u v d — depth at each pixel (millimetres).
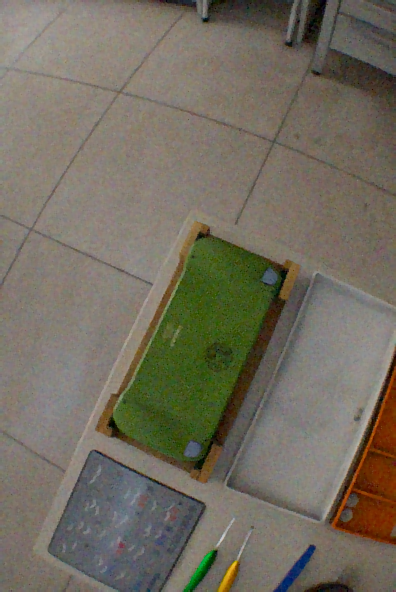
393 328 426
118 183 1323
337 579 359
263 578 365
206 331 399
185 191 1307
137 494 391
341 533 374
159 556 373
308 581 361
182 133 1366
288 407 410
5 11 1647
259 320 400
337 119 1371
